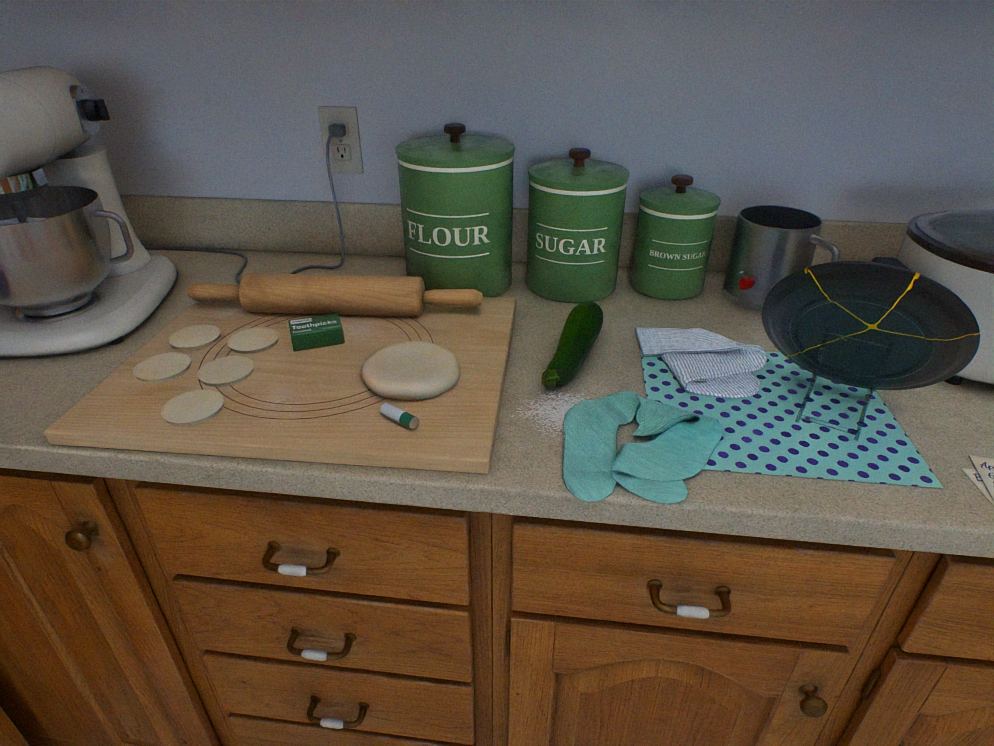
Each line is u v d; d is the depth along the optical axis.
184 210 1.215
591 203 0.946
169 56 1.086
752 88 0.997
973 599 0.671
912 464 0.684
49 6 1.067
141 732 1.087
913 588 0.702
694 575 0.706
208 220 1.220
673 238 0.987
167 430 0.709
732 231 1.101
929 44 0.935
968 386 0.818
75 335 0.881
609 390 0.813
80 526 0.802
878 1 0.916
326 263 1.186
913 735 0.822
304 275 0.934
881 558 0.658
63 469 0.727
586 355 0.853
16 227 0.794
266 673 0.929
